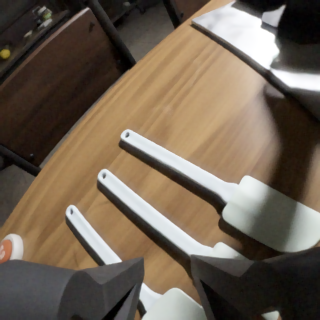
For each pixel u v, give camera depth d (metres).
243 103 0.229
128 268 0.070
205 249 0.162
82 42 0.354
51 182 0.299
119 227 0.216
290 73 0.210
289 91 0.206
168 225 0.187
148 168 0.238
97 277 0.052
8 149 0.356
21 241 0.264
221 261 0.069
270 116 0.206
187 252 0.167
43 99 0.362
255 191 0.170
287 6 0.262
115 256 0.192
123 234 0.210
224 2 0.378
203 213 0.188
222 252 0.154
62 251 0.229
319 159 0.163
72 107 0.417
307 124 0.183
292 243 0.137
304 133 0.181
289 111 0.199
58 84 0.368
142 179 0.234
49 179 0.304
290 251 0.135
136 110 0.296
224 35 0.295
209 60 0.290
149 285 0.173
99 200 0.244
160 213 0.206
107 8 2.199
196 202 0.197
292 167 0.172
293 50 0.225
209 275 0.066
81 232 0.222
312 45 0.216
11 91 0.307
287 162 0.176
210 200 0.192
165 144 0.245
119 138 0.282
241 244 0.161
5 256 0.240
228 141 0.214
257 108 0.218
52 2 1.943
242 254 0.156
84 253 0.216
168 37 0.374
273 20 0.257
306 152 0.172
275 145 0.189
